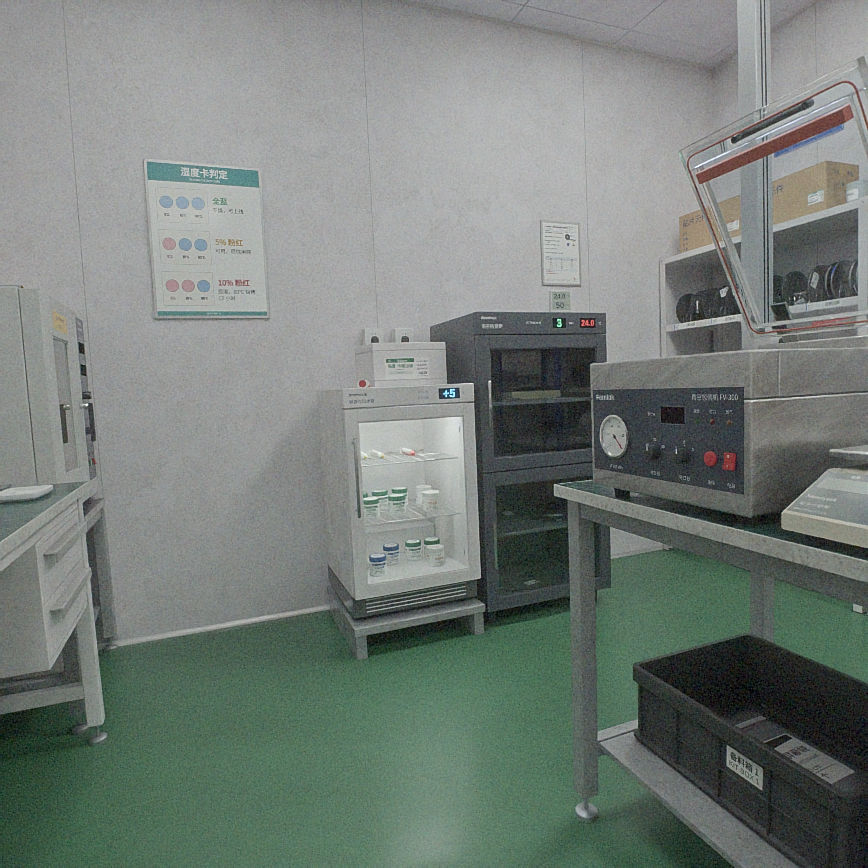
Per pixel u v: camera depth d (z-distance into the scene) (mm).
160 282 2289
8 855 1232
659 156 3154
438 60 2661
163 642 2327
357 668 2043
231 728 1699
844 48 2576
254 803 1377
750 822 991
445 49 2670
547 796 1360
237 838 1267
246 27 2352
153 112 2248
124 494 2296
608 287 3081
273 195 2433
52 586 1287
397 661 2084
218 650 2234
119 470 2284
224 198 2356
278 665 2090
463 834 1254
